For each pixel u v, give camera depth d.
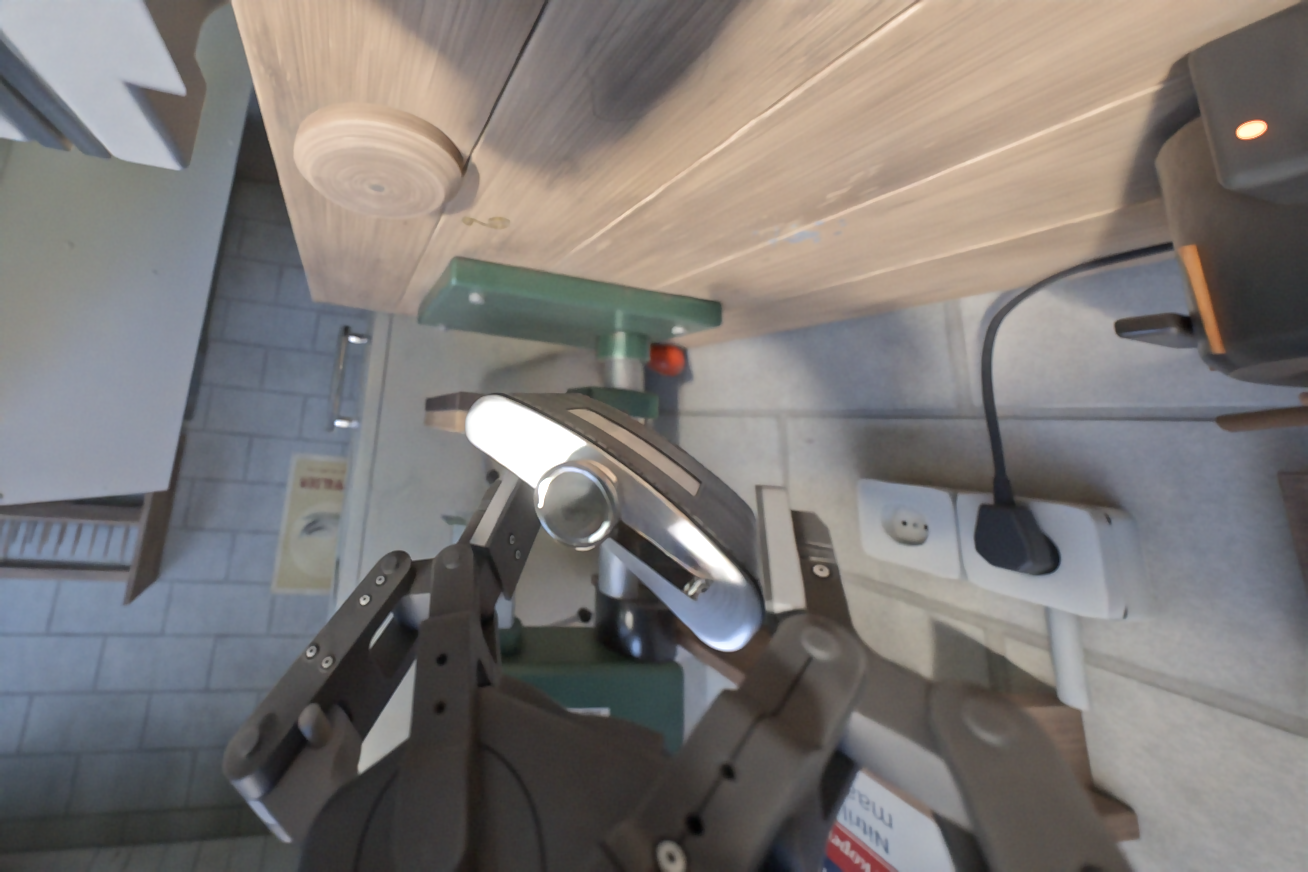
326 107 0.273
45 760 1.624
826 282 0.466
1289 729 0.289
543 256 0.472
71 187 0.649
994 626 0.420
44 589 1.707
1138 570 0.343
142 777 1.674
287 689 0.105
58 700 1.660
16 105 0.096
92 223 0.673
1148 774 0.333
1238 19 0.172
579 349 0.893
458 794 0.071
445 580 0.119
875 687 0.076
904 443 0.504
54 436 0.631
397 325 0.822
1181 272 0.217
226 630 1.810
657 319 0.539
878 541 0.475
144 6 0.069
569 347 0.889
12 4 0.070
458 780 0.073
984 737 0.063
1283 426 0.223
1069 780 0.058
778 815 0.061
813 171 0.288
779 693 0.075
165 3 0.075
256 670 1.808
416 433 0.796
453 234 0.440
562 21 0.201
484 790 0.077
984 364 0.404
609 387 0.627
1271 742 0.293
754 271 0.456
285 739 0.096
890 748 0.072
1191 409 0.338
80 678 1.685
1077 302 0.397
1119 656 0.352
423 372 0.818
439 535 0.775
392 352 0.812
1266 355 0.182
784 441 0.643
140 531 1.593
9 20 0.074
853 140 0.257
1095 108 0.219
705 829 0.061
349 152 0.280
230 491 1.899
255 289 2.061
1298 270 0.171
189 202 0.810
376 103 0.266
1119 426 0.366
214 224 0.854
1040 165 0.262
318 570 1.917
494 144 0.294
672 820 0.063
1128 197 0.283
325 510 1.964
